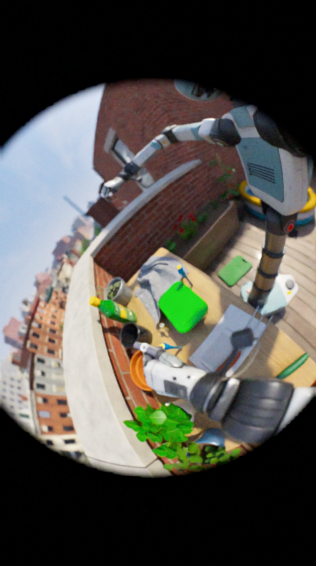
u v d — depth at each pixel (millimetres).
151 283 570
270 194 169
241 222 1424
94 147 1904
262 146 79
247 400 51
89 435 126
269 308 642
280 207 160
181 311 385
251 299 724
